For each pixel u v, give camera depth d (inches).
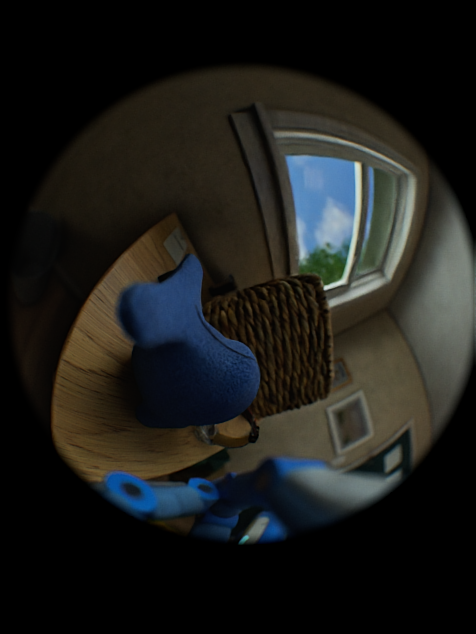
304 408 33.48
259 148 7.54
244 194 11.66
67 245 7.50
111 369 2.77
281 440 28.29
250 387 3.41
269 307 9.47
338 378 35.22
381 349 33.73
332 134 4.99
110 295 3.60
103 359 2.61
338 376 35.64
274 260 17.98
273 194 11.52
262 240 16.10
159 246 7.77
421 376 15.74
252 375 3.56
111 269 3.78
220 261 17.44
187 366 2.71
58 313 8.64
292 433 28.97
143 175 7.41
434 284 12.59
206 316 9.78
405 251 18.17
